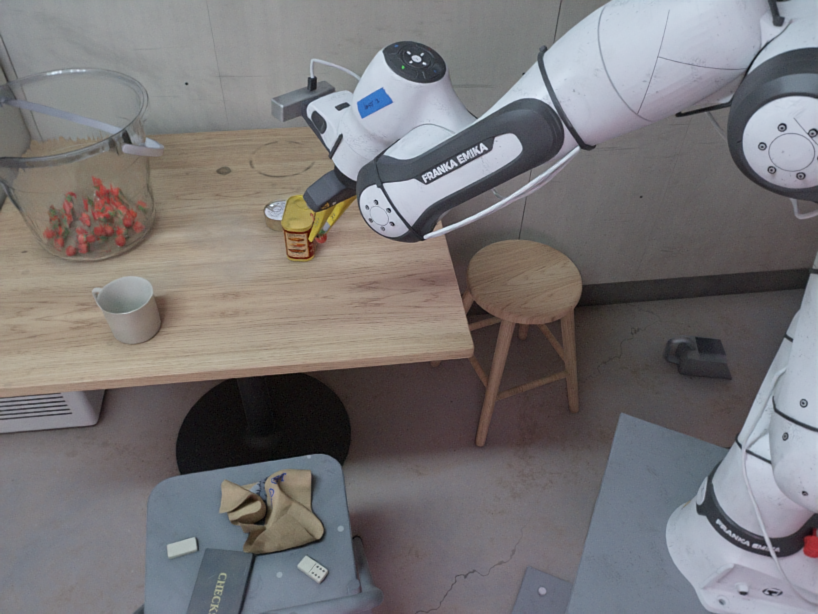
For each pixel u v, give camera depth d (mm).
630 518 944
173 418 1928
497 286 1692
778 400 646
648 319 2251
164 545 1196
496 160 623
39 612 1542
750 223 2115
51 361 1114
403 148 722
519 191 641
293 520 1165
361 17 1499
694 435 1935
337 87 1610
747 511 768
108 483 1778
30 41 1435
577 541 1703
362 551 1427
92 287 1236
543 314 1626
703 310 2288
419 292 1250
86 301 1211
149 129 1620
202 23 1460
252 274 1272
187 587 1145
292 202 1295
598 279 2204
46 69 1483
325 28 1505
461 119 748
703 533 846
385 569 1641
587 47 563
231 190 1452
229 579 1141
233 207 1411
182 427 1897
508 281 1707
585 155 1847
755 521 768
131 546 1661
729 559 814
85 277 1254
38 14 1398
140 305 1186
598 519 942
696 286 2289
